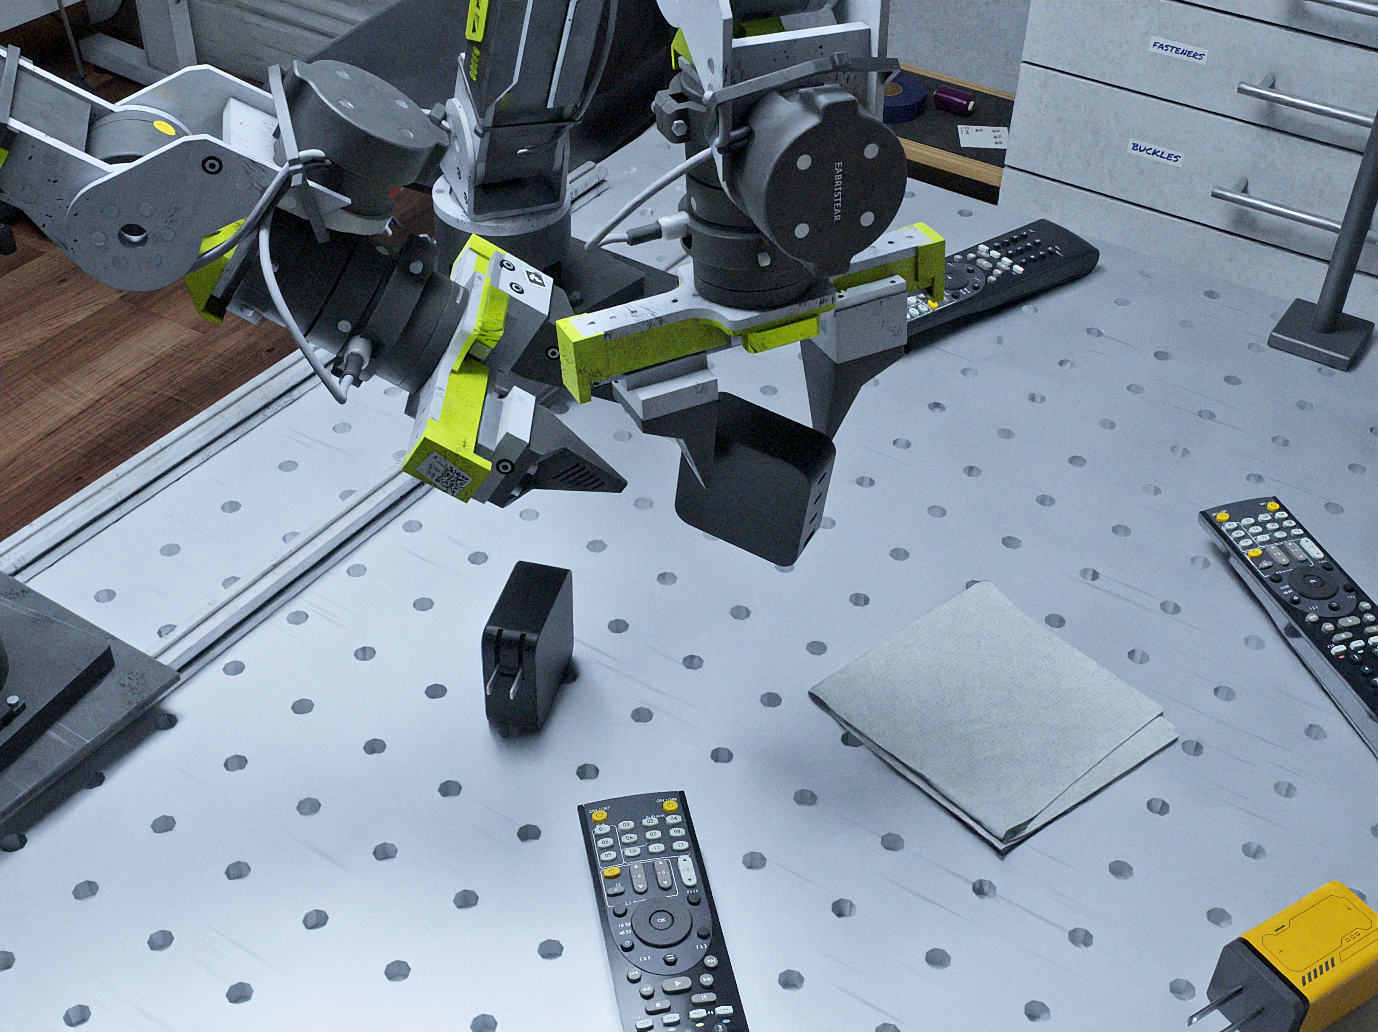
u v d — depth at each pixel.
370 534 1.046
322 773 0.899
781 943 0.824
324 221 0.730
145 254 0.719
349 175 0.723
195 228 0.716
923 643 0.979
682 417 0.771
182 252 0.722
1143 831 0.885
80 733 0.880
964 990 0.807
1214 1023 0.797
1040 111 1.834
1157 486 1.110
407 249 0.763
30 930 0.817
